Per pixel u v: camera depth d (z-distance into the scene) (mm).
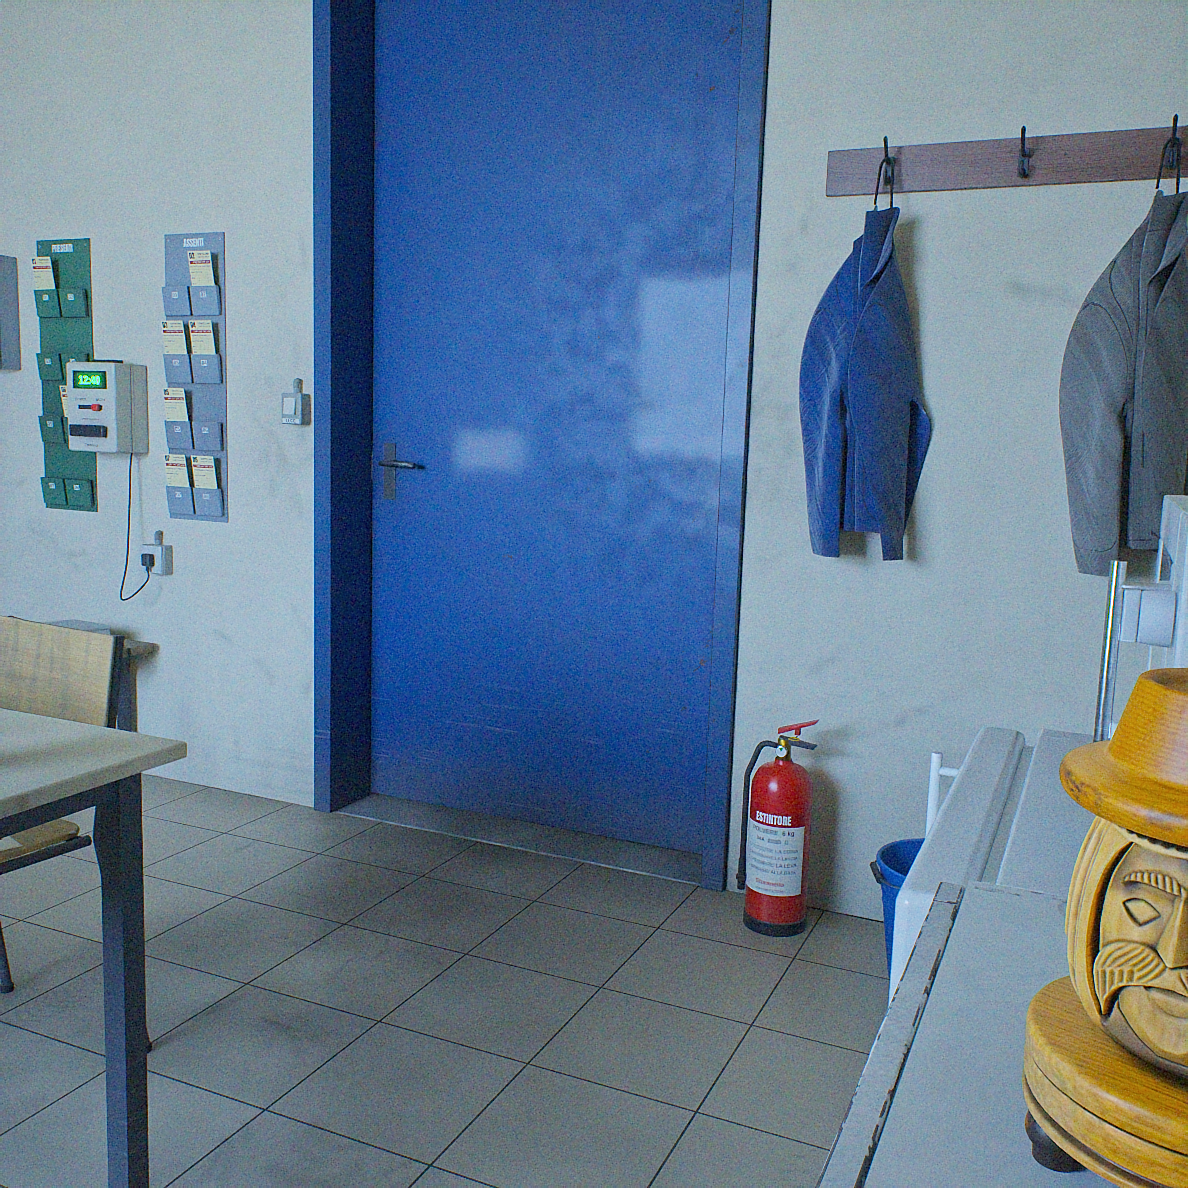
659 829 3208
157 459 3583
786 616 2808
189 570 3580
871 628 2726
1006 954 640
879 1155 455
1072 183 2437
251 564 3477
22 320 3752
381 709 3554
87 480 3674
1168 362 2285
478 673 3395
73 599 3801
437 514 3391
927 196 2567
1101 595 2512
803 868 2690
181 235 3437
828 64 2623
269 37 3236
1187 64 2336
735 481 2801
